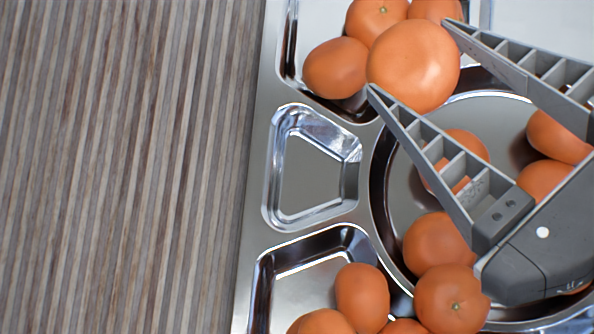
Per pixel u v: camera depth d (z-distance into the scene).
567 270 0.596
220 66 0.959
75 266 0.914
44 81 0.948
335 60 0.911
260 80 0.932
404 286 0.899
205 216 0.928
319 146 0.946
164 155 0.938
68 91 0.947
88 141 0.938
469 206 0.642
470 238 0.626
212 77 0.956
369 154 0.922
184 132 0.944
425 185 0.918
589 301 0.903
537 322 0.897
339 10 0.975
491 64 0.679
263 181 0.913
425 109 0.680
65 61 0.953
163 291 0.913
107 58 0.955
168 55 0.959
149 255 0.919
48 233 0.919
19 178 0.928
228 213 0.930
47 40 0.956
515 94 0.964
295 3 0.968
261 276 0.899
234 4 0.972
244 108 0.951
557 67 0.660
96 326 0.904
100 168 0.933
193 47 0.961
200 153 0.940
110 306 0.908
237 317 0.887
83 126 0.941
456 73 0.677
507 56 0.687
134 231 0.923
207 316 0.910
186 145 0.941
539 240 0.601
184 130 0.944
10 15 0.960
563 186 0.616
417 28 0.678
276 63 0.937
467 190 0.627
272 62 0.936
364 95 0.958
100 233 0.921
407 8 0.942
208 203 0.931
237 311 0.888
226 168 0.938
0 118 0.939
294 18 0.966
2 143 0.934
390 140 0.941
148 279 0.914
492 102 0.962
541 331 0.899
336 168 0.942
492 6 0.982
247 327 0.885
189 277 0.916
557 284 0.605
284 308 0.914
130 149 0.938
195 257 0.920
